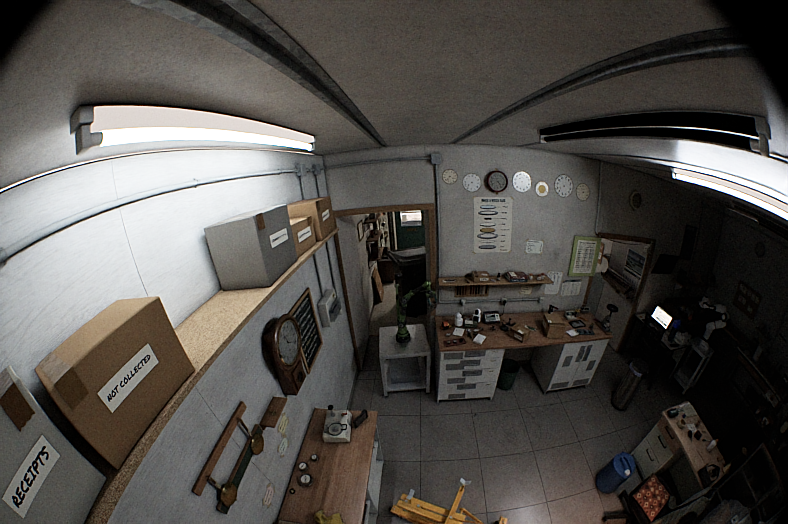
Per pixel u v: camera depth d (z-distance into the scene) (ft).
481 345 8.069
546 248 8.124
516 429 7.926
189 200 2.542
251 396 3.840
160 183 2.027
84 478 0.581
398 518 5.848
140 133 0.936
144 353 1.252
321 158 7.382
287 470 4.609
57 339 0.939
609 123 1.694
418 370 10.264
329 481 4.576
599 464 5.675
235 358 3.538
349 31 0.861
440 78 1.657
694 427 3.198
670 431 3.778
